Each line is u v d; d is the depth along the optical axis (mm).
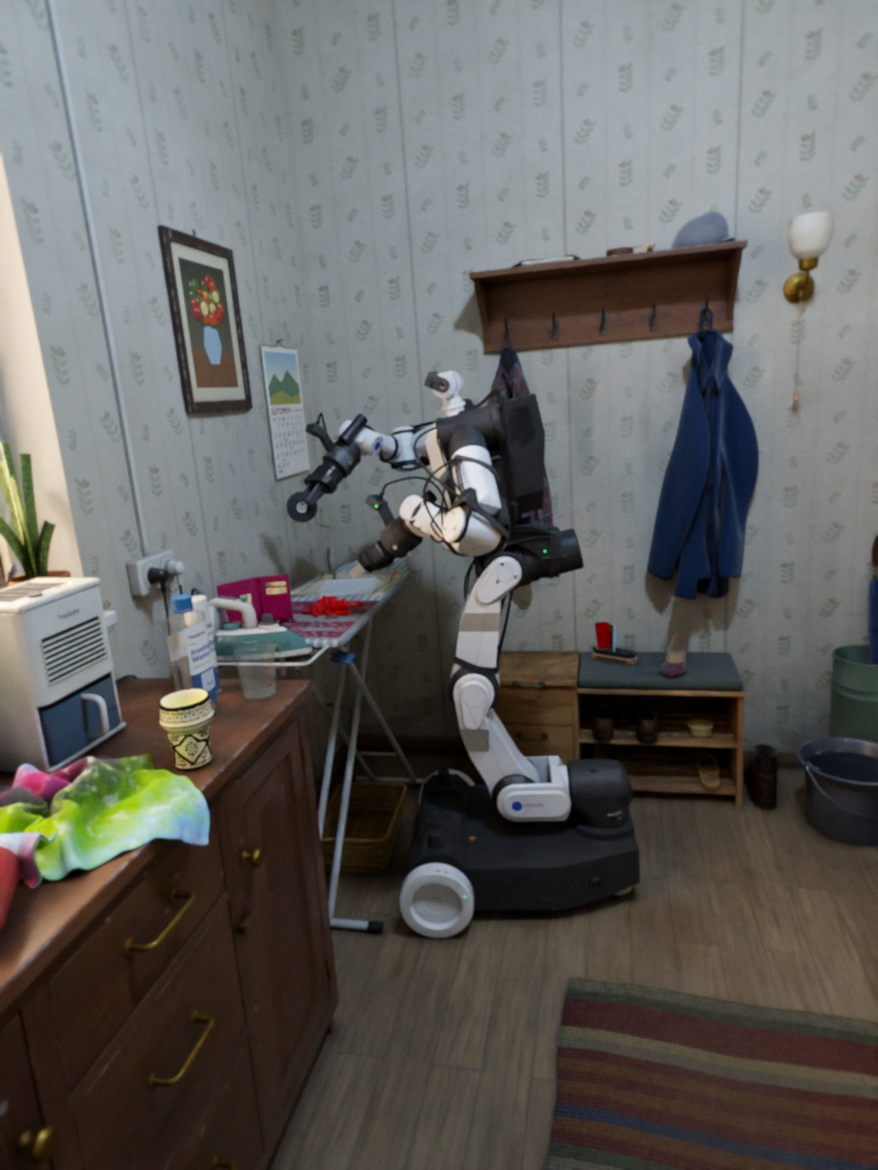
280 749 1509
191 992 1190
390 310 2775
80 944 948
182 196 2036
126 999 1036
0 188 1458
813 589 2690
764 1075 1623
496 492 1684
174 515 1967
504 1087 1640
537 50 2476
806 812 2559
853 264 2429
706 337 2500
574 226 2575
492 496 1663
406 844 2536
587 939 2048
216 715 1473
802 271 2463
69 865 983
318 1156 1526
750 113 2392
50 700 1257
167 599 1930
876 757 2496
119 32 1796
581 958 1983
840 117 2346
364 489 2962
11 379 1552
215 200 2204
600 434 2719
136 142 1846
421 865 2110
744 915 2099
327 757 2368
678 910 2135
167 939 1129
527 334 2674
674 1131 1518
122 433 1762
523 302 2651
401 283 2743
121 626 1751
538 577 2088
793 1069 1633
